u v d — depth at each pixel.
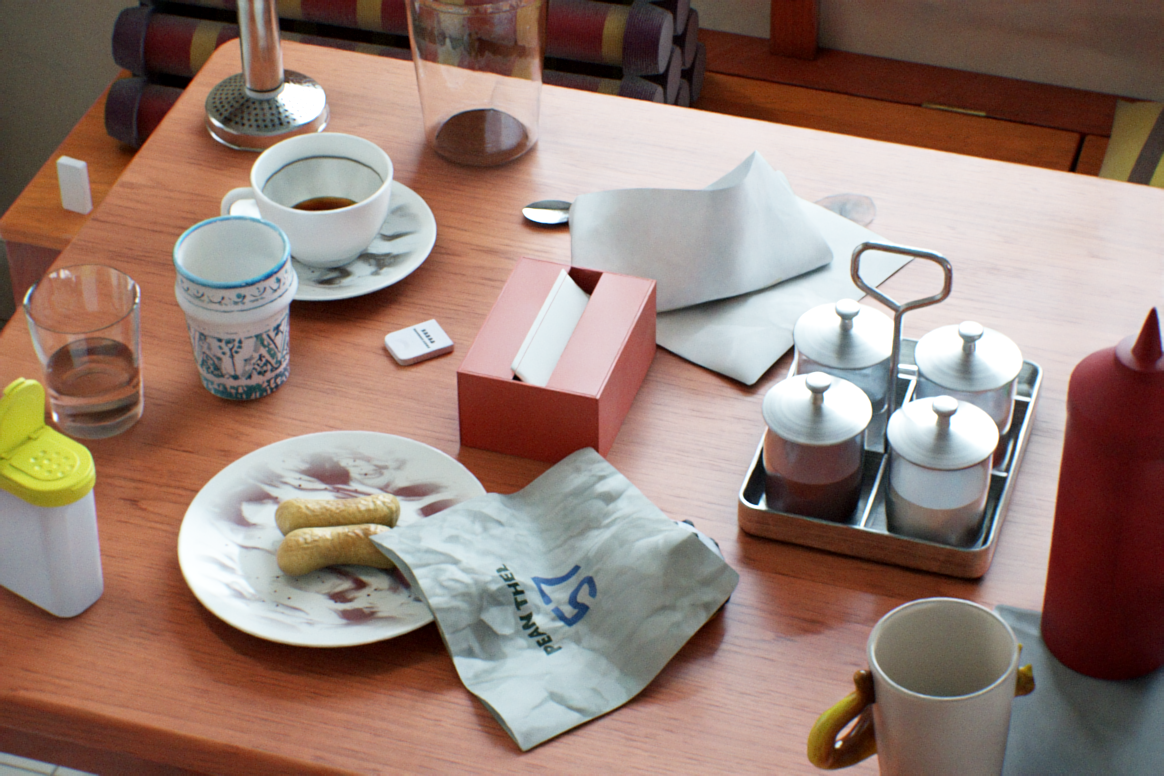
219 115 2.129
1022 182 2.057
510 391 1.796
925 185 2.055
